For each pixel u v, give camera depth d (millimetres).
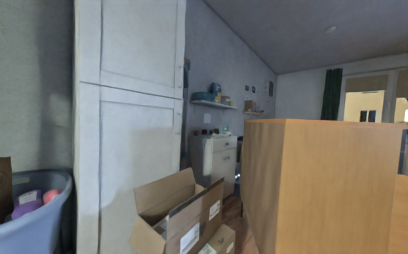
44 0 767
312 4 1642
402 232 528
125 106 642
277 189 587
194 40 1602
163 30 757
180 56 843
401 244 530
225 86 2136
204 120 1826
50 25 789
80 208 541
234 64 2286
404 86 2615
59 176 737
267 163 712
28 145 760
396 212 533
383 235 542
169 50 793
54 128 828
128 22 627
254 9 1757
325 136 539
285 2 1633
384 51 2565
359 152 534
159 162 794
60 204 509
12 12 694
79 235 544
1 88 686
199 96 1539
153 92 731
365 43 2350
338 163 541
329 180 546
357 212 544
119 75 609
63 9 822
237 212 1453
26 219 408
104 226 612
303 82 3612
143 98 694
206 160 1429
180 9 820
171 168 855
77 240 577
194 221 592
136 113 681
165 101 788
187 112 1529
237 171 2108
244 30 2170
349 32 2096
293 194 558
